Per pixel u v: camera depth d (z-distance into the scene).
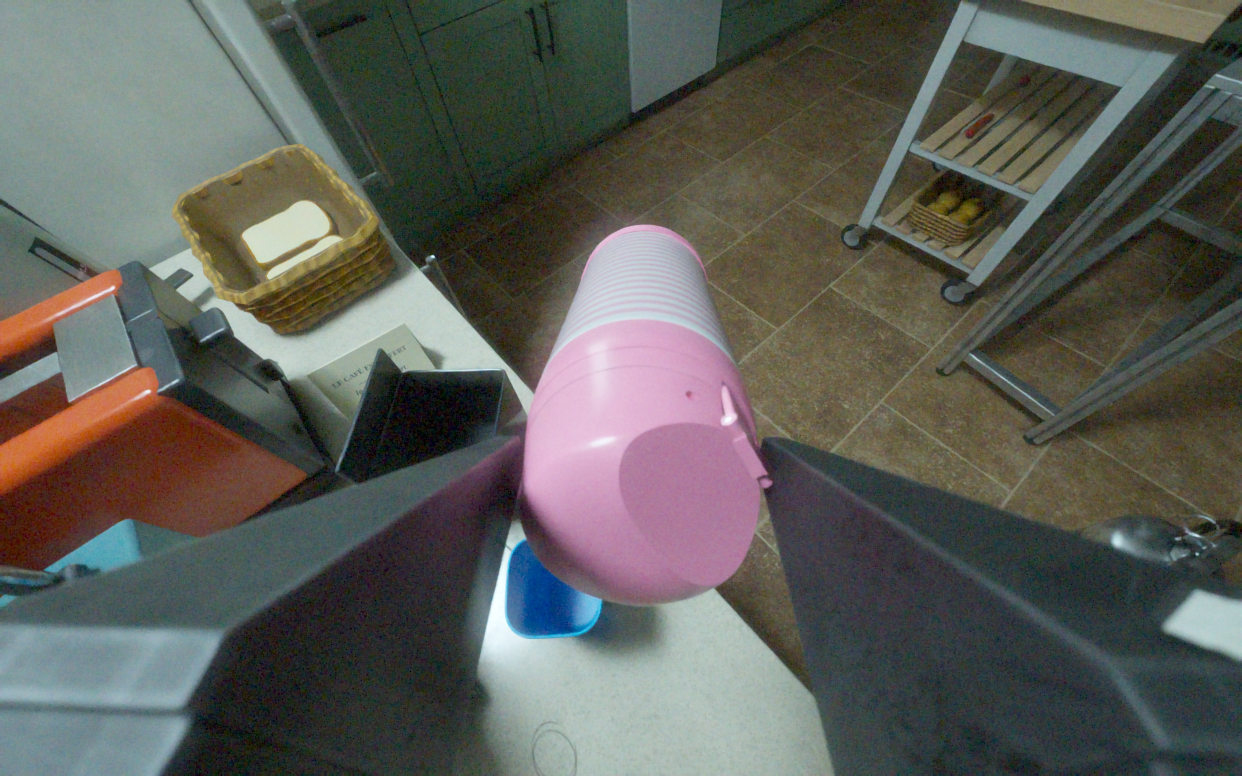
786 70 2.555
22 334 0.333
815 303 1.681
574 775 0.324
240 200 0.644
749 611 1.176
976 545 0.051
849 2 2.931
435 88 1.612
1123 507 1.235
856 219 1.893
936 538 0.053
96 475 0.299
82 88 0.532
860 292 1.691
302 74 1.360
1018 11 1.078
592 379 0.112
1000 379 1.319
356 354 0.463
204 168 0.647
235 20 0.578
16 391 0.304
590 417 0.101
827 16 2.854
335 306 0.575
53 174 0.559
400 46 1.475
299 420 0.454
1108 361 1.465
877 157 2.093
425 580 0.070
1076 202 1.847
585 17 1.814
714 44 2.310
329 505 0.067
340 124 1.501
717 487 0.106
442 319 0.561
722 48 2.387
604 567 0.107
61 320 0.337
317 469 0.426
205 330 0.358
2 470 0.271
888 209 1.909
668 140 2.293
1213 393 1.381
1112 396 1.100
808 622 0.089
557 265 1.891
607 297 0.155
